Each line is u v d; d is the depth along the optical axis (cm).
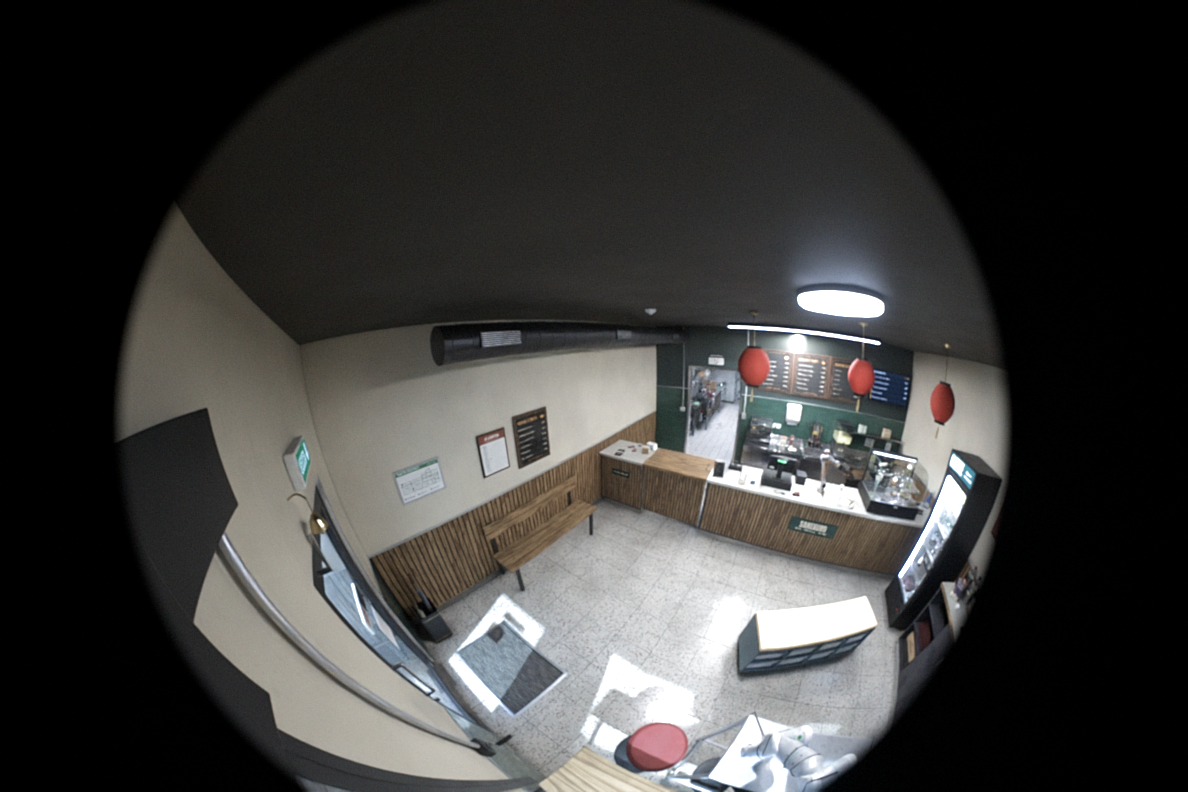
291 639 17.3
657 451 393.8
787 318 195.2
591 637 203.6
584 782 38.1
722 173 25.2
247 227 12.1
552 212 45.7
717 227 47.0
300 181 12.6
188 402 10.0
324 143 9.2
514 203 40.1
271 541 28.8
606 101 14.3
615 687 148.0
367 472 172.3
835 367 282.0
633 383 466.4
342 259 42.3
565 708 132.0
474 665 170.8
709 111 12.4
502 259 74.2
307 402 127.6
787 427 373.6
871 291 48.4
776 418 386.2
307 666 16.1
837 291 61.2
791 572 214.1
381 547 182.8
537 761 82.3
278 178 9.1
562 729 112.3
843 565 173.1
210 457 11.4
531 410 294.6
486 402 250.5
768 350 365.7
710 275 93.5
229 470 20.4
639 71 8.7
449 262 68.1
